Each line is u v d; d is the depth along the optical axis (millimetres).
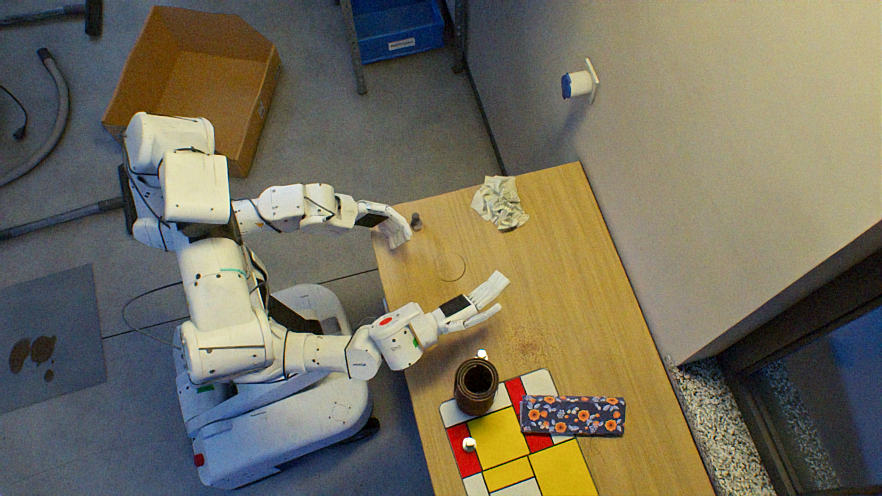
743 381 1421
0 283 2581
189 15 2781
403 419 2372
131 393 2409
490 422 1488
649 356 1549
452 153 2816
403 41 2921
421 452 2327
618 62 1382
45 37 3071
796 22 834
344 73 2985
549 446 1467
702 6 1029
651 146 1328
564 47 1675
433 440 1473
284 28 3090
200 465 1979
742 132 1008
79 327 2502
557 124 1885
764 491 1381
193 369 1058
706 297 1256
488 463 1452
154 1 3157
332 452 2327
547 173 1746
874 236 847
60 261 2618
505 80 2337
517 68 2148
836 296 1039
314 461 2315
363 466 2308
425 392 1516
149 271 2601
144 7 3142
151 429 2358
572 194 1721
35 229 2644
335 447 2334
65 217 2647
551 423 1452
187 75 2970
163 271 2601
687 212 1247
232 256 1126
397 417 2375
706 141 1117
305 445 1987
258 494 2271
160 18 2812
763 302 1067
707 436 1426
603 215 1699
